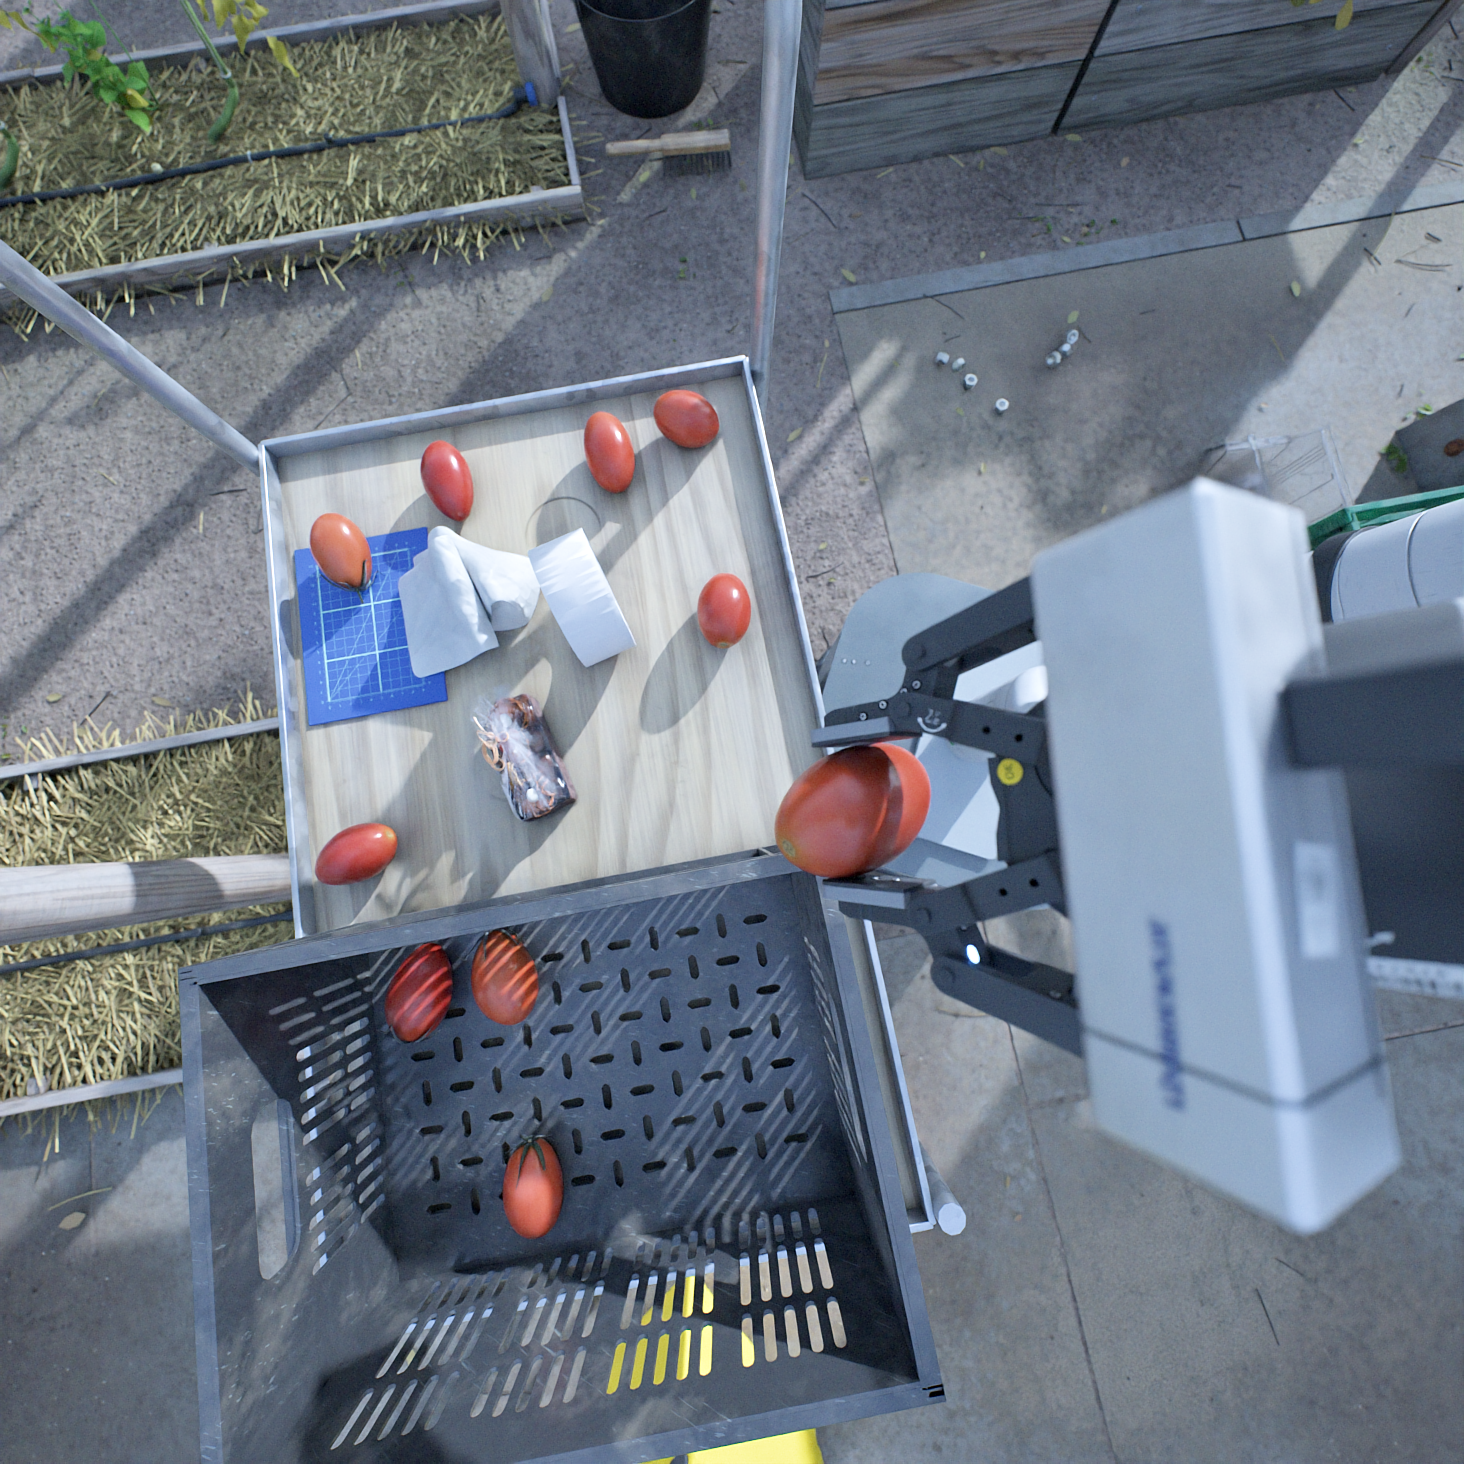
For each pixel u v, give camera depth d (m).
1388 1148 0.070
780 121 0.355
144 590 1.208
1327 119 1.333
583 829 0.509
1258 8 1.168
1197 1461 0.961
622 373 1.264
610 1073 0.466
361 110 1.297
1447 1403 0.966
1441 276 1.272
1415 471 1.200
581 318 1.285
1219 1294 0.995
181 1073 1.004
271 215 1.279
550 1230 0.451
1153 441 1.226
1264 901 0.065
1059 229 1.302
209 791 1.081
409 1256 0.449
